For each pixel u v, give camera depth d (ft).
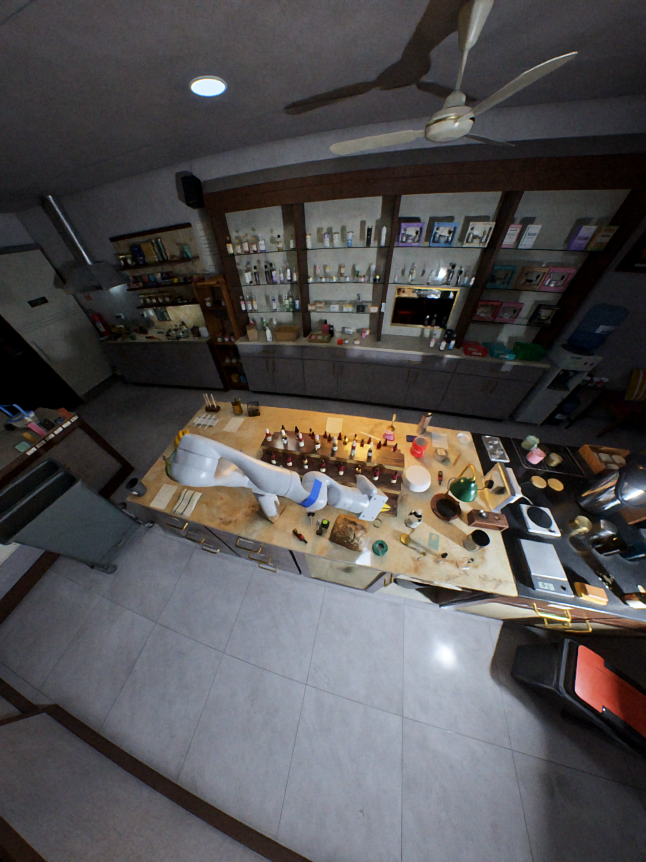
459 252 6.128
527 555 2.741
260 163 5.717
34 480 4.807
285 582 5.421
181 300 9.167
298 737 3.567
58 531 4.271
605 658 3.861
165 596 5.275
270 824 2.932
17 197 6.405
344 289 7.766
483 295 6.748
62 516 4.279
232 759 3.412
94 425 10.460
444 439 4.379
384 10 2.072
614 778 2.922
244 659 4.386
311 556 3.476
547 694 3.335
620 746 2.621
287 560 4.119
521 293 6.405
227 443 4.691
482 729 3.444
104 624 4.867
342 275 7.246
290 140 5.256
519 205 5.074
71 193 7.092
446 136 2.720
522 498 3.383
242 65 2.689
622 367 7.018
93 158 4.804
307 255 7.216
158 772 3.320
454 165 4.428
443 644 4.324
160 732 3.652
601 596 2.305
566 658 3.038
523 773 3.067
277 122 4.368
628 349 6.597
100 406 11.645
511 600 2.876
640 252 4.990
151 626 4.835
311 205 6.174
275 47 2.452
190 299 8.991
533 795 2.914
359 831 2.846
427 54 2.699
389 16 2.141
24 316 8.876
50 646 4.570
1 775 2.460
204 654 4.462
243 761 3.392
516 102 3.899
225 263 7.316
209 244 7.600
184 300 9.060
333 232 6.563
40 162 4.494
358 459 3.493
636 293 5.596
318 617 4.861
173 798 2.986
